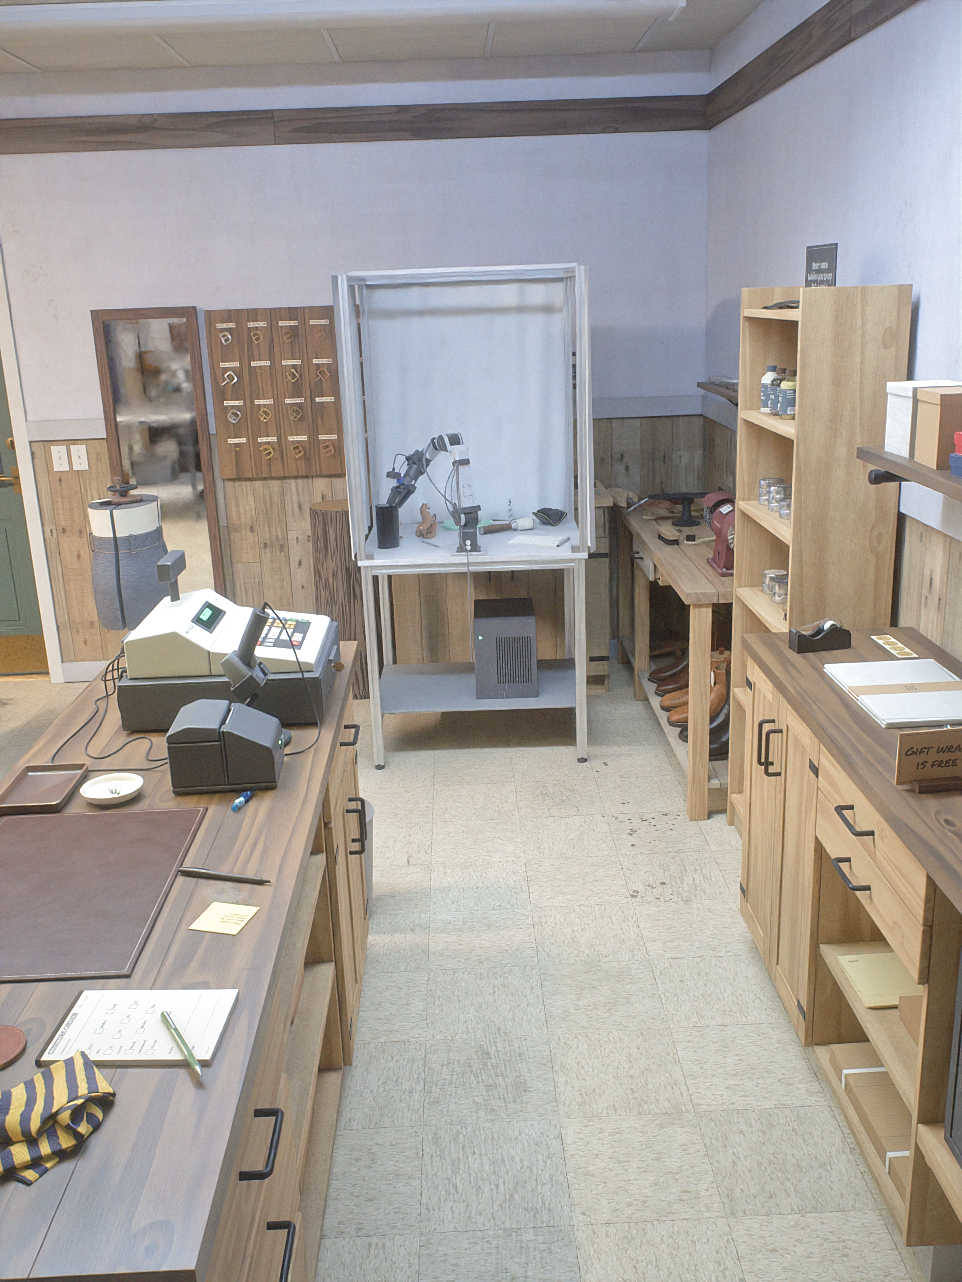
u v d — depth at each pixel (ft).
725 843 12.435
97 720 8.146
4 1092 4.245
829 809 7.725
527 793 13.846
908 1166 6.729
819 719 7.844
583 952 10.502
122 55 15.170
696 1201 7.613
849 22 10.524
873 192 10.308
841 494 9.791
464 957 10.494
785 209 12.997
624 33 14.967
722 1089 8.657
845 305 9.347
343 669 9.053
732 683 12.346
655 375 17.462
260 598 18.276
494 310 15.247
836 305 9.345
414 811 13.480
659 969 10.199
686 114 16.365
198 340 16.956
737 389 14.118
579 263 16.967
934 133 8.978
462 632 16.783
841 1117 8.323
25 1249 3.601
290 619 8.694
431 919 11.149
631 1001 9.759
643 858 12.177
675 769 14.370
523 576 16.569
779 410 10.677
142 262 16.780
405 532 15.414
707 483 17.696
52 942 5.299
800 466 9.712
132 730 7.931
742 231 14.926
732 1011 9.575
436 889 11.705
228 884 5.797
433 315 15.221
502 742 15.430
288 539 18.017
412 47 15.347
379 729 14.534
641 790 13.811
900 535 10.026
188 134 16.244
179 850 6.139
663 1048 9.145
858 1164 7.877
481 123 16.318
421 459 14.477
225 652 7.824
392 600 18.348
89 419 17.335
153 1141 4.043
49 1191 3.833
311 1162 7.593
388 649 16.366
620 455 17.795
